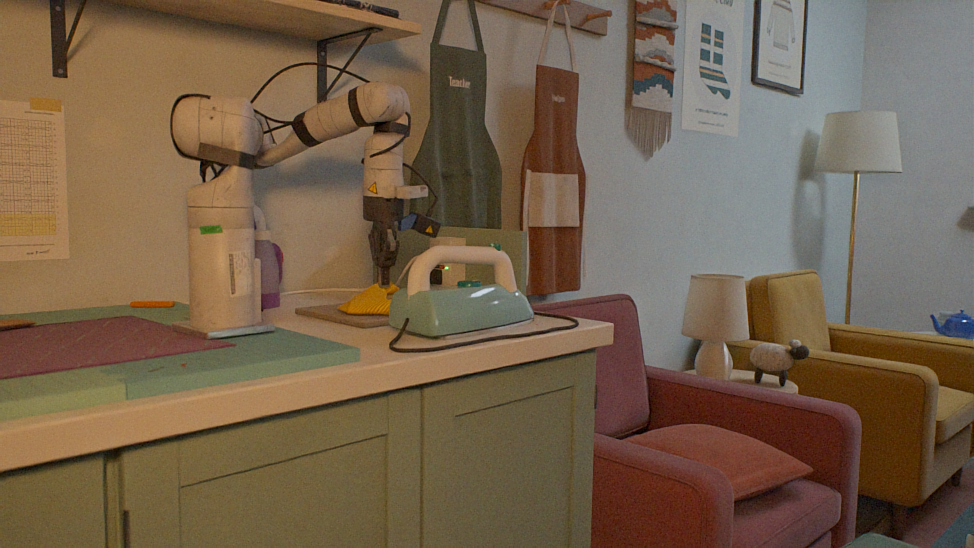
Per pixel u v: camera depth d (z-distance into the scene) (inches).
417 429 43.49
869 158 134.25
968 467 129.53
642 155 106.68
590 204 99.16
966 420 107.91
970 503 113.32
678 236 115.17
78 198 55.77
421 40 77.20
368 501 41.70
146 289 59.77
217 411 33.90
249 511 36.61
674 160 112.67
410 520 43.67
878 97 160.69
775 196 137.60
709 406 85.79
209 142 41.78
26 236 53.53
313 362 38.65
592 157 98.67
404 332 49.74
